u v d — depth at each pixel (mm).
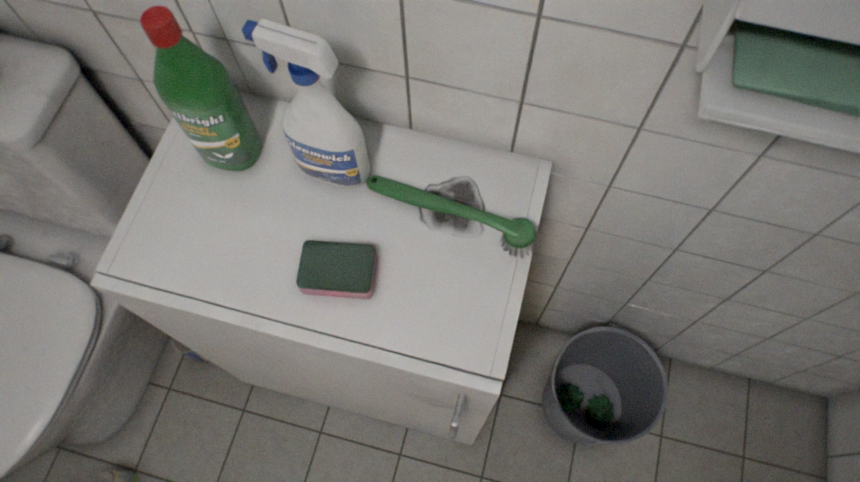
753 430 1489
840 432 1433
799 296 1059
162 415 1498
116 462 1455
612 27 625
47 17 875
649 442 1478
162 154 883
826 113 465
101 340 1158
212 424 1490
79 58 958
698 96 682
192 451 1466
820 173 746
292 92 891
